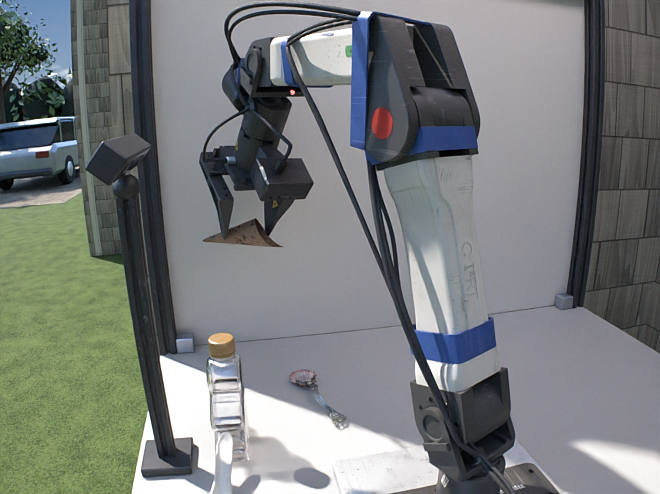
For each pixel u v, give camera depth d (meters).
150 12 0.682
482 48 0.803
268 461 0.554
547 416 0.612
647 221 1.176
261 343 0.855
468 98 0.409
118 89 0.866
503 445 0.422
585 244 0.927
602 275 1.190
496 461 0.415
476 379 0.401
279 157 0.624
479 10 0.783
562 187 0.907
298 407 0.664
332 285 0.868
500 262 0.923
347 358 0.798
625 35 1.022
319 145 0.797
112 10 0.822
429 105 0.381
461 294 0.396
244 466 0.544
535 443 0.560
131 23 0.661
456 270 0.394
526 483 0.461
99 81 4.045
